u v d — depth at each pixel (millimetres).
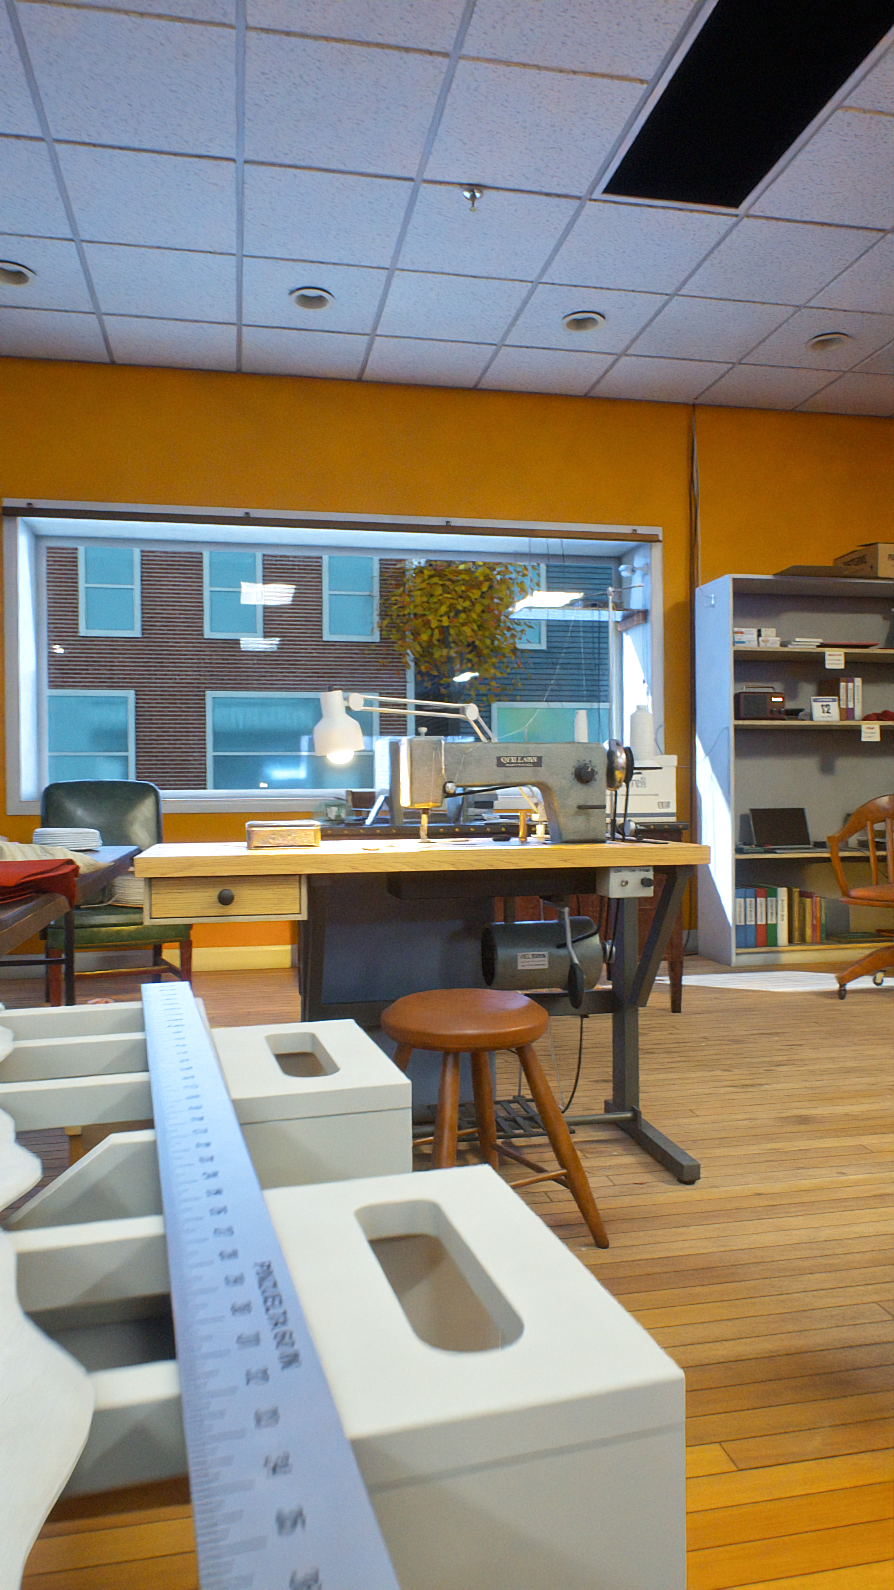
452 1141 1863
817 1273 1863
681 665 5626
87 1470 353
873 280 4279
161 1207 630
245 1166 573
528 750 2370
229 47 2913
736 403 5628
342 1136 734
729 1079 3119
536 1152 2502
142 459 5069
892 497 5873
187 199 3653
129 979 4910
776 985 4613
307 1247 477
